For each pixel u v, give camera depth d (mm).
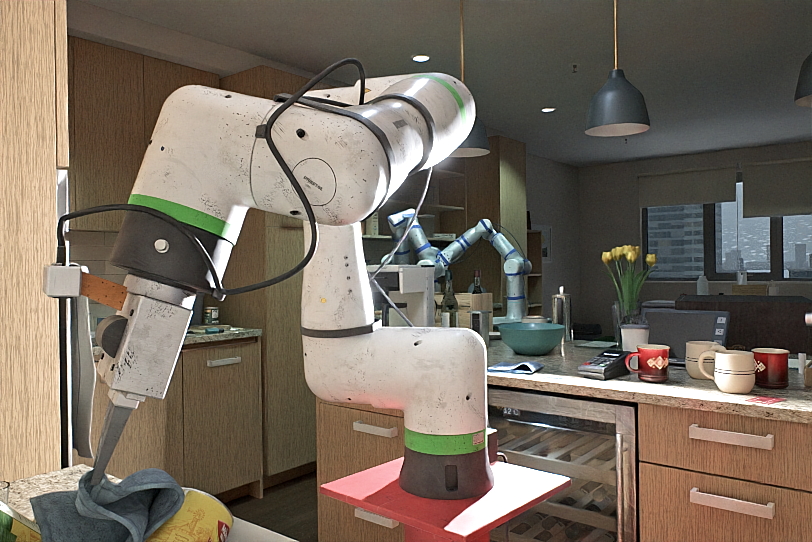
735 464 1511
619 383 1733
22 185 1016
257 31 3343
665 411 1612
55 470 1052
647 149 7006
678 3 3056
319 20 3205
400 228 4213
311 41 3503
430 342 990
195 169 562
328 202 552
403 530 2162
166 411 2976
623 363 1846
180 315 553
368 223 4758
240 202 592
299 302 3626
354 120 573
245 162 558
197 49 3411
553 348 2305
